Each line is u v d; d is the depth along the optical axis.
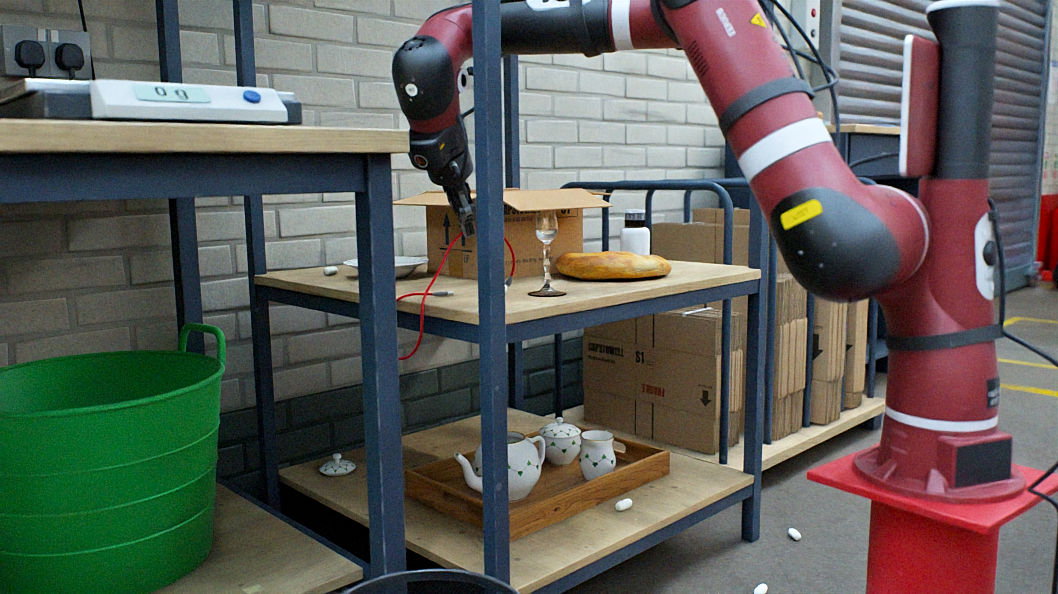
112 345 1.686
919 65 0.969
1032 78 5.436
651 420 2.299
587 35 1.238
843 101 3.626
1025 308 4.853
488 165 1.219
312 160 1.114
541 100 2.454
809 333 2.350
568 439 1.869
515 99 2.266
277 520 1.478
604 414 2.422
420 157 1.282
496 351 1.264
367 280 1.199
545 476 1.828
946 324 1.046
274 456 1.866
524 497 1.696
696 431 2.194
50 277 1.596
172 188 0.989
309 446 2.025
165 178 0.983
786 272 2.424
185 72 1.735
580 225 1.792
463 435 2.142
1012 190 5.365
